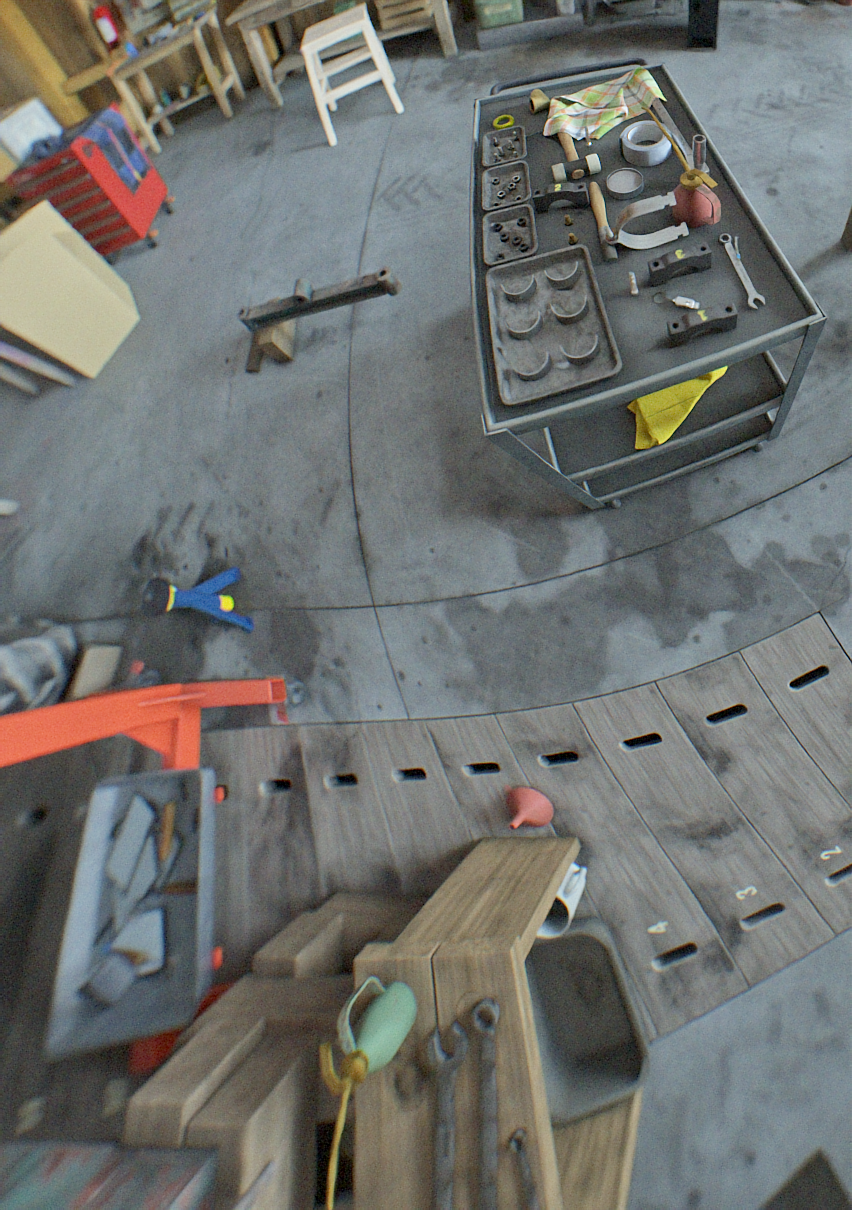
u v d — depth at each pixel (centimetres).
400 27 250.9
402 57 270.7
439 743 34.9
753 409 92.3
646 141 102.3
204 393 72.5
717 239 84.0
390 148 198.8
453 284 150.5
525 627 73.9
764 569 100.7
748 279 77.7
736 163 227.5
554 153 95.1
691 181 80.5
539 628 75.0
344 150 191.2
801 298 76.4
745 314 72.9
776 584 97.7
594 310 68.5
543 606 80.3
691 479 118.0
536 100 103.0
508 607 76.8
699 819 37.6
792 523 111.8
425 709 41.5
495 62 274.8
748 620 88.8
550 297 68.6
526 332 61.3
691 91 272.0
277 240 138.2
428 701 44.0
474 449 109.0
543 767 40.9
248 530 51.1
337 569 61.5
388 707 36.3
